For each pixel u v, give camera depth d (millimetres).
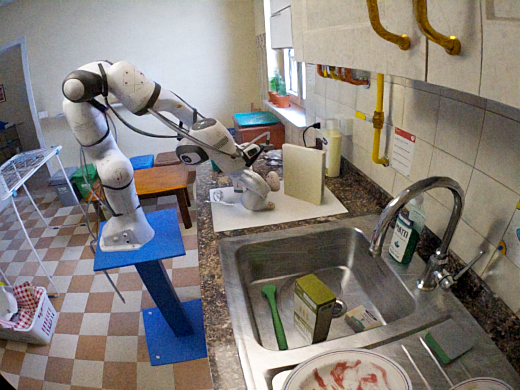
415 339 474
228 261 744
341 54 407
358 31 341
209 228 890
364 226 856
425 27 180
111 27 2265
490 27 147
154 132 2944
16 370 899
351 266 900
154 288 1136
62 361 1075
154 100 725
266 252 845
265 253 846
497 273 487
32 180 3501
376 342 480
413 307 567
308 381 395
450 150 622
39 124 2546
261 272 877
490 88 172
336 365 421
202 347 1298
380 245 467
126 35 2353
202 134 767
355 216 913
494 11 141
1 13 1712
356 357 424
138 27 2341
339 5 367
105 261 901
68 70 2364
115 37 2333
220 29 2541
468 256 588
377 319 664
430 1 197
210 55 2663
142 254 945
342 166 1248
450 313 511
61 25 2082
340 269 914
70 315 1418
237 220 925
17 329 999
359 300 781
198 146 800
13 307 1220
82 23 2147
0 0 1480
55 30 2088
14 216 2539
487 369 349
